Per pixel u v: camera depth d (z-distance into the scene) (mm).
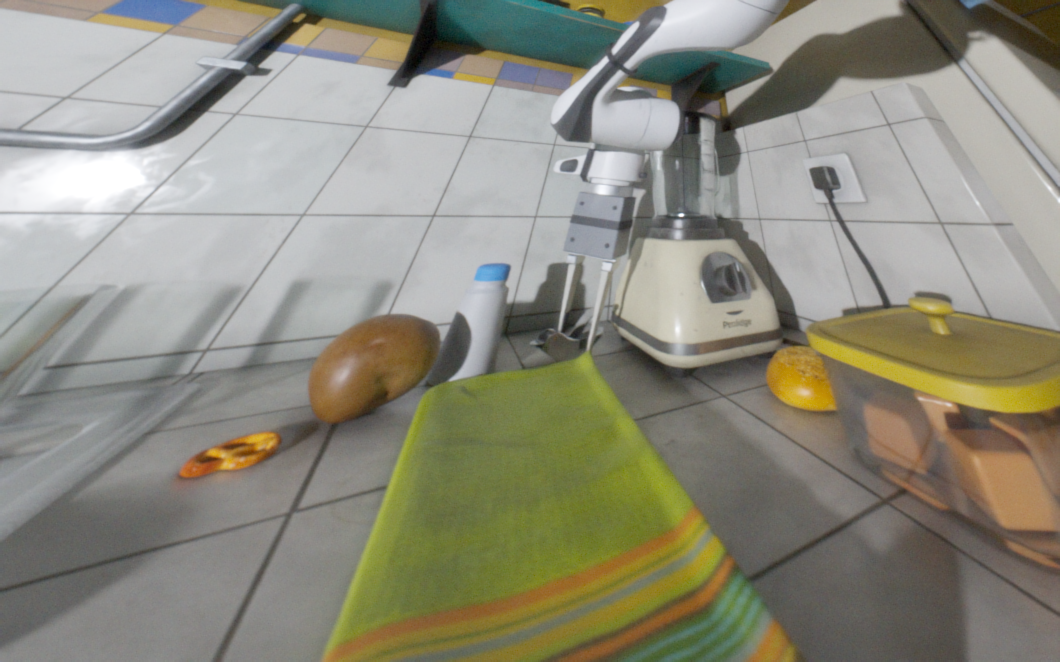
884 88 486
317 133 476
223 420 250
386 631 116
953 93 474
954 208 369
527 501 169
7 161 347
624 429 221
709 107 880
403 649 111
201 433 235
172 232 366
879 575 147
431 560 140
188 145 412
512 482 182
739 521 173
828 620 131
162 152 399
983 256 336
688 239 441
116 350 311
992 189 403
